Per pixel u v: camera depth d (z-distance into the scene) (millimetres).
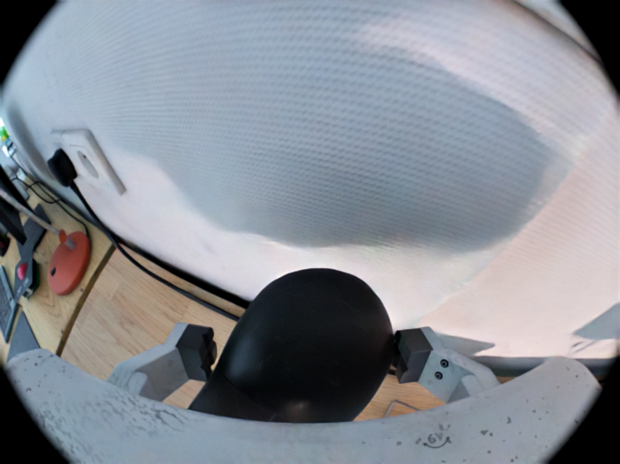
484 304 135
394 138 79
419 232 110
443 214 96
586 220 58
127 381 52
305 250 161
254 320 82
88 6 52
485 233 93
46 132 196
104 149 160
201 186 147
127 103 108
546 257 84
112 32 68
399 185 94
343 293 90
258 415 68
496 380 55
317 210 125
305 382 72
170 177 153
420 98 64
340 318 84
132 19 63
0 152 1006
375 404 235
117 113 118
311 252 160
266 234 163
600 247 59
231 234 184
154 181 167
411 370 80
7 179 275
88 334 274
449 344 213
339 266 161
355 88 70
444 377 72
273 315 82
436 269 126
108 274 342
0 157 1025
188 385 249
